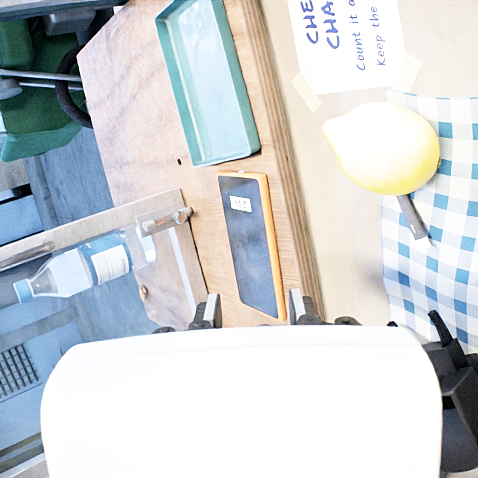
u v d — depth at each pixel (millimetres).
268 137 376
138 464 59
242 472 58
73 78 2373
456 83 256
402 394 59
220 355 64
